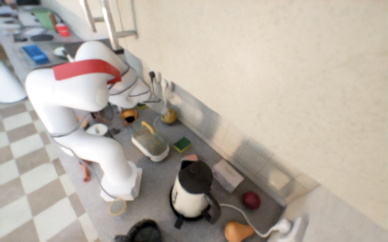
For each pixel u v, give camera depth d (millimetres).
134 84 498
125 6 253
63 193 1416
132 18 255
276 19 120
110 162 472
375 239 234
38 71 336
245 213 636
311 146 147
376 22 88
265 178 686
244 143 675
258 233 578
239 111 188
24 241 1163
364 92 104
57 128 411
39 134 1809
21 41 1413
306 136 146
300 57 120
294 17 112
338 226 319
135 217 580
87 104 337
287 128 155
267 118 166
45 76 328
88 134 480
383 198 126
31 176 1483
